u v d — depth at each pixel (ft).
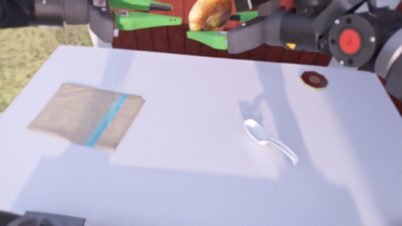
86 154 2.019
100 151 2.046
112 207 1.739
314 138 2.243
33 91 2.481
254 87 2.681
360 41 0.760
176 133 2.207
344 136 2.274
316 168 2.032
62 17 1.004
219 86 2.666
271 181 1.935
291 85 2.731
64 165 1.939
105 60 2.877
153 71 2.784
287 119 2.385
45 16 0.971
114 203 1.759
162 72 2.780
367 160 2.102
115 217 1.693
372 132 2.321
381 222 1.740
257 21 1.127
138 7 1.276
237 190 1.871
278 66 2.957
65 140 2.100
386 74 0.734
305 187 1.913
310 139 2.234
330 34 0.861
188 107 2.431
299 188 1.905
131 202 1.771
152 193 1.825
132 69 2.789
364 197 1.866
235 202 1.808
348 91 2.710
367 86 2.789
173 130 2.228
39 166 1.916
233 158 2.058
